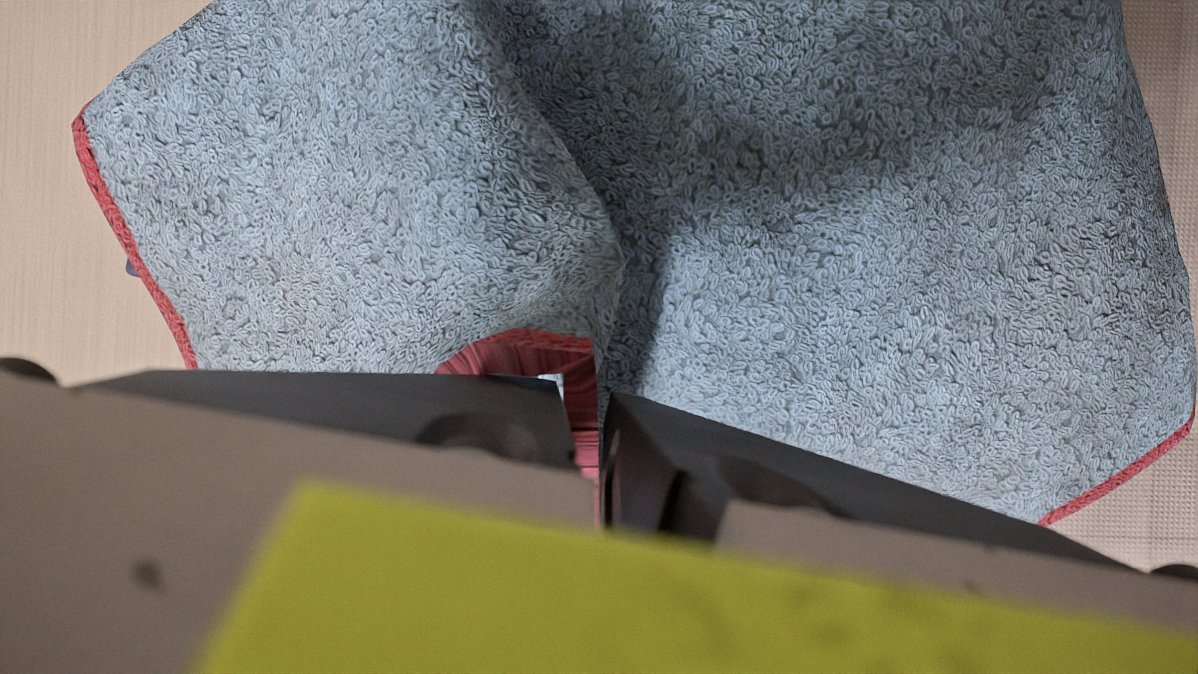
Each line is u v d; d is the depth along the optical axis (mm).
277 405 57
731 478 70
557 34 152
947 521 62
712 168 145
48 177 185
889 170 145
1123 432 169
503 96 123
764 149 144
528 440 64
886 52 140
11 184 185
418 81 126
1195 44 189
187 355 164
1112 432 168
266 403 57
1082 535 195
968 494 168
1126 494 194
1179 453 194
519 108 123
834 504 60
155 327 188
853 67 142
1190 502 195
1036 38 141
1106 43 147
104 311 187
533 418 74
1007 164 150
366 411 61
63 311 187
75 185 186
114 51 184
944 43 140
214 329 160
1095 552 61
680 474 62
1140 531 195
